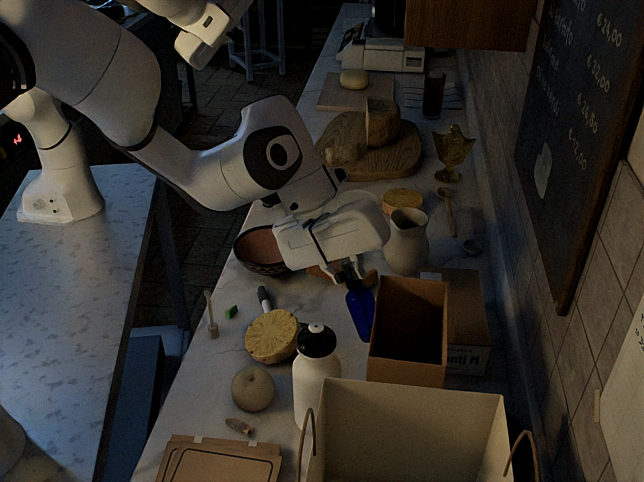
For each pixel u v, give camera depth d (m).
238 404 0.929
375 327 0.900
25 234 1.417
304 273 1.242
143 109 0.674
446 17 1.110
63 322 1.164
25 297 1.226
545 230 0.836
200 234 2.948
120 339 1.126
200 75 4.845
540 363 0.856
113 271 1.298
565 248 0.733
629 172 0.588
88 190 1.462
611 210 0.624
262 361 1.011
